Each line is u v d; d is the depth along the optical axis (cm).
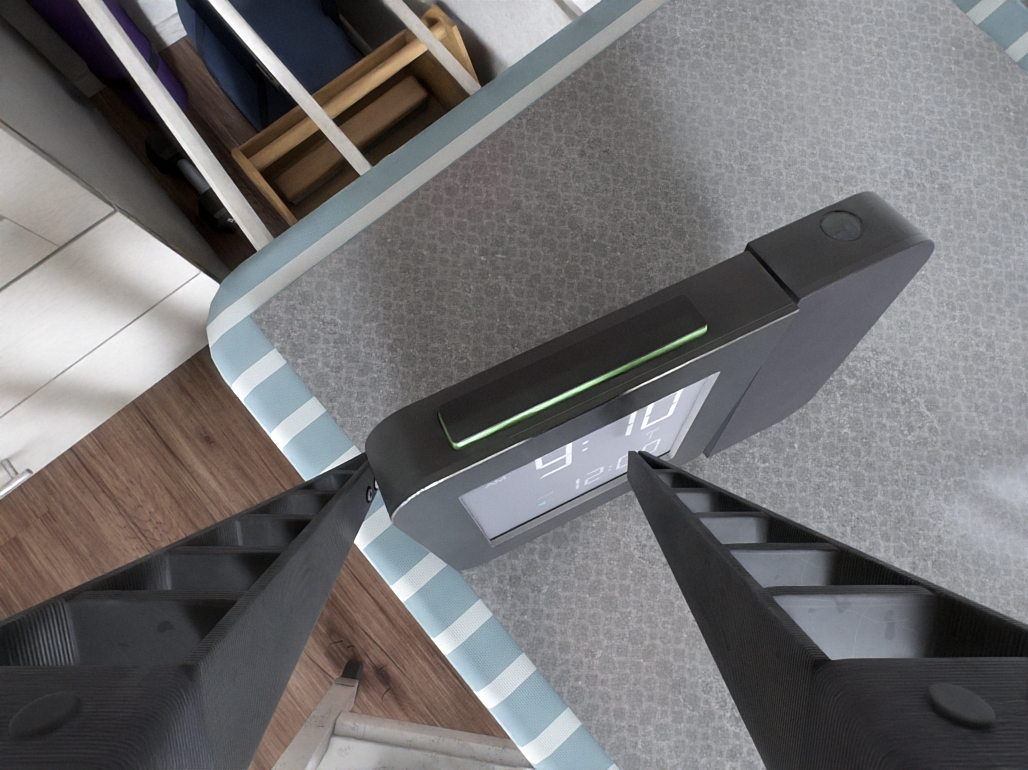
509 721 17.6
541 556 18.2
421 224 19.8
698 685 17.8
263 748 94.0
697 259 20.2
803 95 21.5
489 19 70.4
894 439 19.4
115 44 21.9
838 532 18.8
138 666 5.0
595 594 18.1
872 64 21.9
